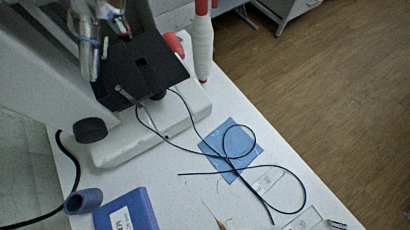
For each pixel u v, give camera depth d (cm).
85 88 20.1
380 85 125.3
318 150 105.2
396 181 96.5
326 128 111.4
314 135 109.5
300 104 119.7
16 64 13.0
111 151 26.2
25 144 32.6
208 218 27.2
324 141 107.6
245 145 32.3
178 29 91.8
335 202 27.9
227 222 26.9
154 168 30.8
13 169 27.8
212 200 28.2
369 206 91.4
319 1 129.9
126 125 28.0
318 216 27.0
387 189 94.8
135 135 27.2
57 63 16.5
